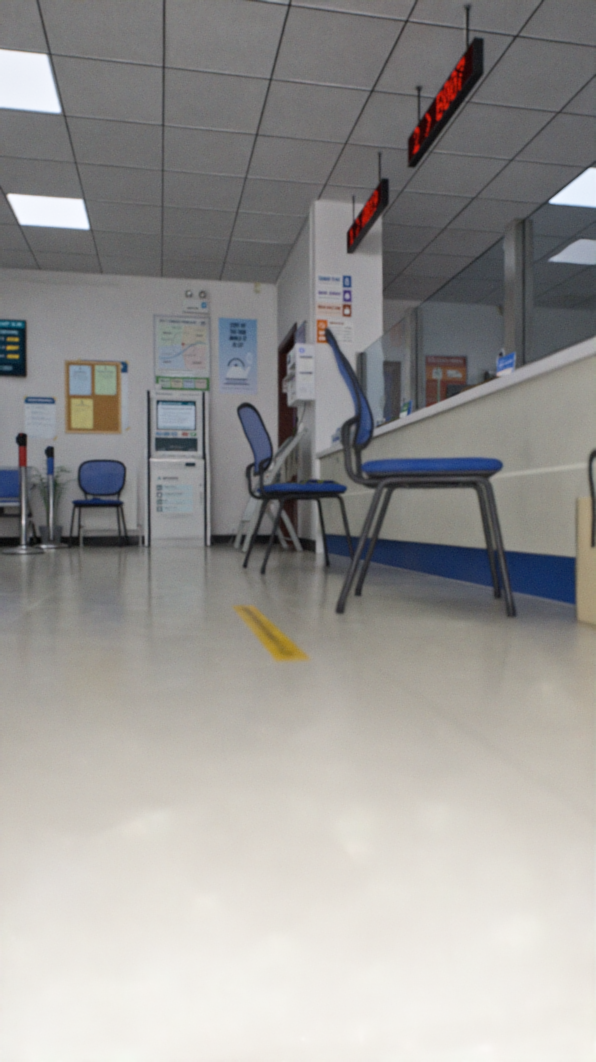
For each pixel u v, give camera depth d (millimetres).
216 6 3501
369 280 5736
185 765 818
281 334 7396
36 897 535
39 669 1341
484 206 5770
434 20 3606
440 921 501
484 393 2726
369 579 3244
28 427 7217
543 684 1206
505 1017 405
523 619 1967
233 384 7601
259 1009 412
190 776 783
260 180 5311
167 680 1246
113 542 7384
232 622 1931
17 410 7197
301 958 460
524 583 2557
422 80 4101
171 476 6898
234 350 7598
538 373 2339
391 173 5209
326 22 3617
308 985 433
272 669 1333
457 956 461
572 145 4826
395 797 723
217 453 7586
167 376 7464
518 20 3608
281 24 3631
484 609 2182
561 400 2252
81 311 7299
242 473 7640
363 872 570
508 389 2593
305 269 6169
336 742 900
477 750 867
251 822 665
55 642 1631
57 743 900
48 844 621
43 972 446
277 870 574
